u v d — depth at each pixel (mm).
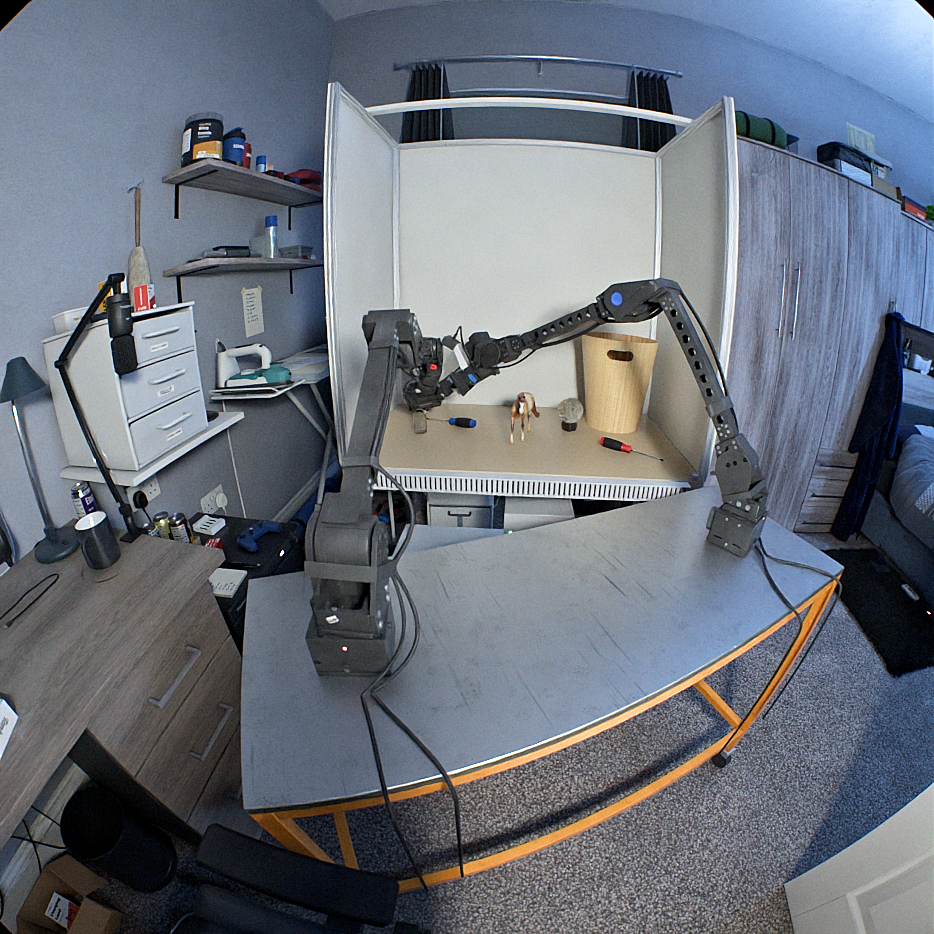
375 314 649
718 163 760
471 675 497
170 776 500
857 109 1275
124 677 447
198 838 557
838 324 1560
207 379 1415
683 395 1179
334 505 486
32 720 303
